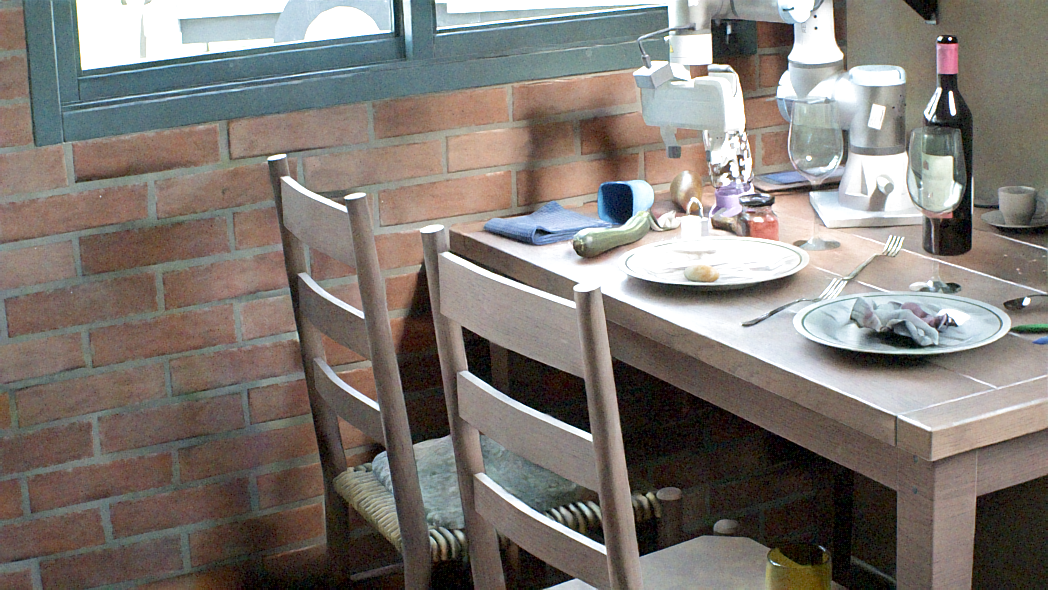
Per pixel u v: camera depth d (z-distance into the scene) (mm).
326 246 2391
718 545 2380
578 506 2536
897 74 2760
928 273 2473
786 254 2531
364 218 2287
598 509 2521
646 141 3103
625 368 3172
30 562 2732
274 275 2831
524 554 2967
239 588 2906
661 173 3129
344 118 2835
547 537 1985
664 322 2328
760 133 3215
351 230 2294
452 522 2471
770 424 2254
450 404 2135
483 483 2125
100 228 2686
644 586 2266
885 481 2052
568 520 2501
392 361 2342
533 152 3006
